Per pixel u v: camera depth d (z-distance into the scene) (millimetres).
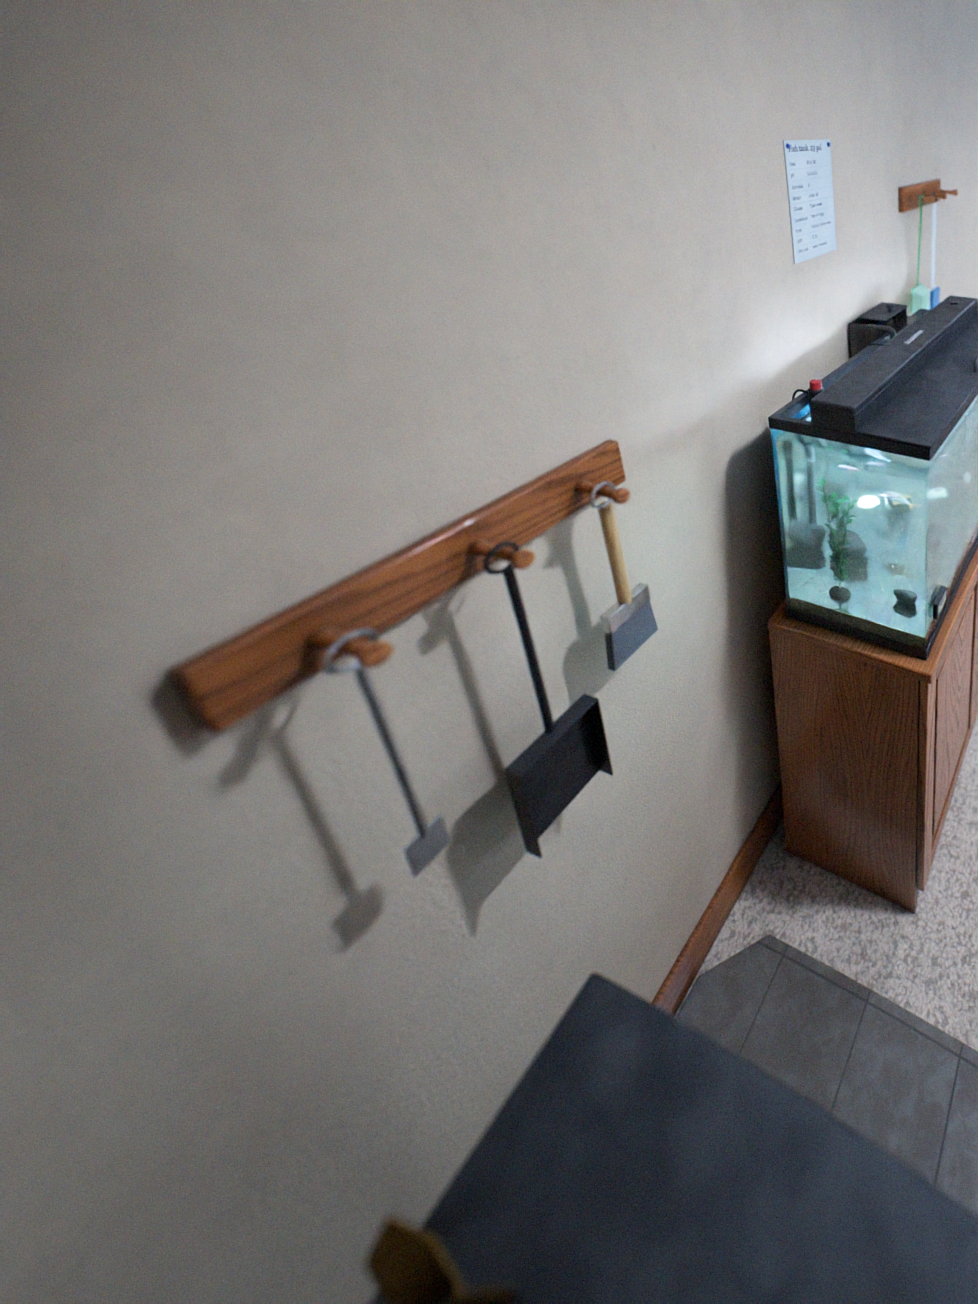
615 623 890
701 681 1213
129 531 523
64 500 495
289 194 567
